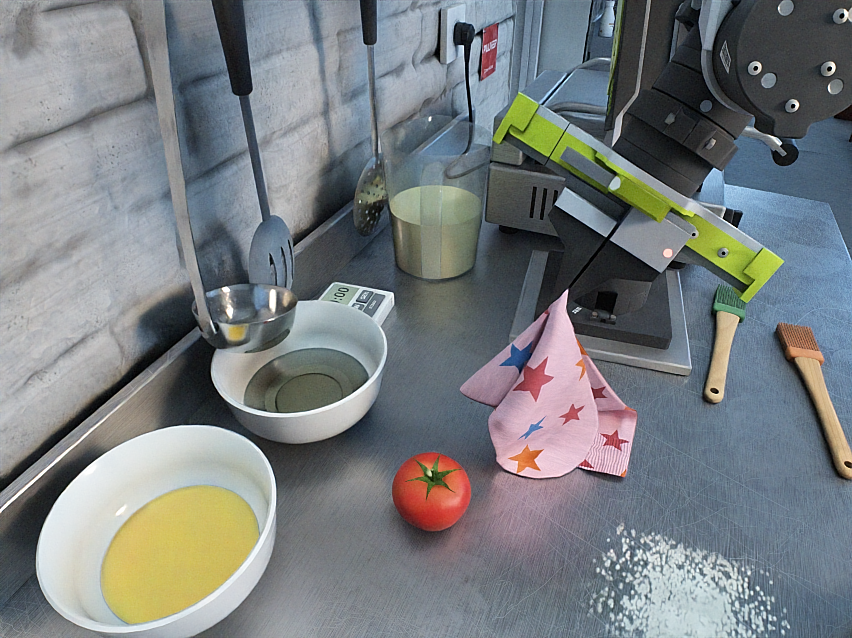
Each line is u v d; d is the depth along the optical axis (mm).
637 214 313
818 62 210
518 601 361
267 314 481
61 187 358
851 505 414
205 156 472
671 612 352
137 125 401
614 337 558
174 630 293
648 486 433
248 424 425
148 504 394
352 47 642
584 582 371
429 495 379
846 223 2727
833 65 209
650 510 415
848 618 344
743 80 218
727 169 3280
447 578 374
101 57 359
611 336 558
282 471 446
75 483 352
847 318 610
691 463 451
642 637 340
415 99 834
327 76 614
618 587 367
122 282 428
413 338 583
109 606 333
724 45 225
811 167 3338
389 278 676
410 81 796
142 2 303
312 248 615
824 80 213
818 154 3530
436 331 593
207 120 457
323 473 445
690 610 353
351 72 655
